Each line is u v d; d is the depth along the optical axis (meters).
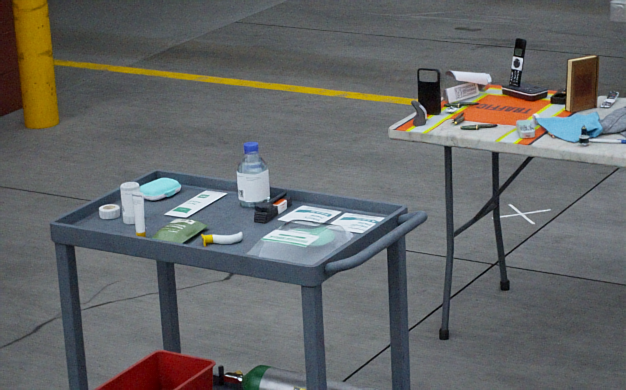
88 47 10.219
